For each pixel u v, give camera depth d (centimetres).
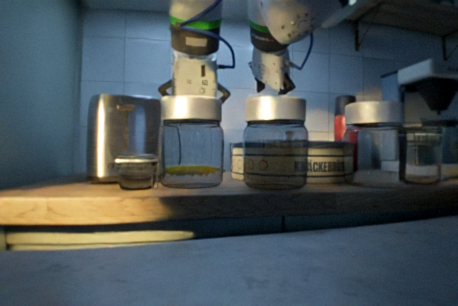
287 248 34.1
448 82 85.4
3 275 24.7
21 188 54.4
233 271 27.4
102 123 64.2
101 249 33.1
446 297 21.4
